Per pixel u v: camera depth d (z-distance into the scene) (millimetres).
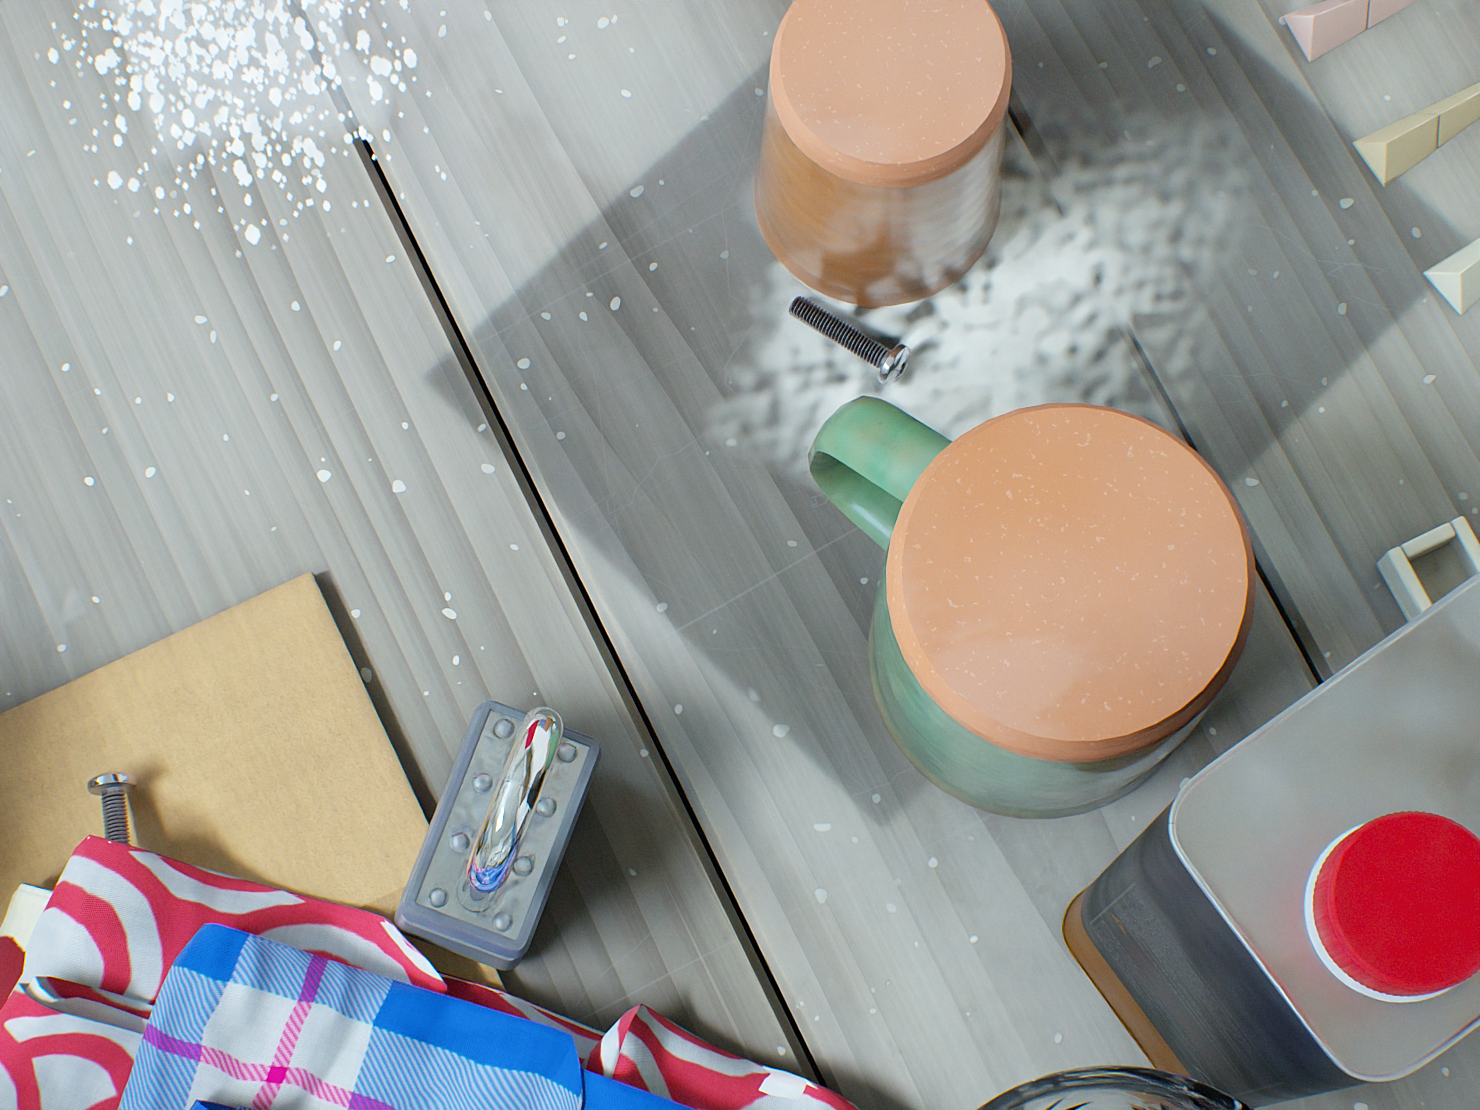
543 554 726
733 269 743
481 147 752
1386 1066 508
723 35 758
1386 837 498
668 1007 699
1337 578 723
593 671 719
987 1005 699
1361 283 741
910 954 702
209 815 707
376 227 747
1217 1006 574
